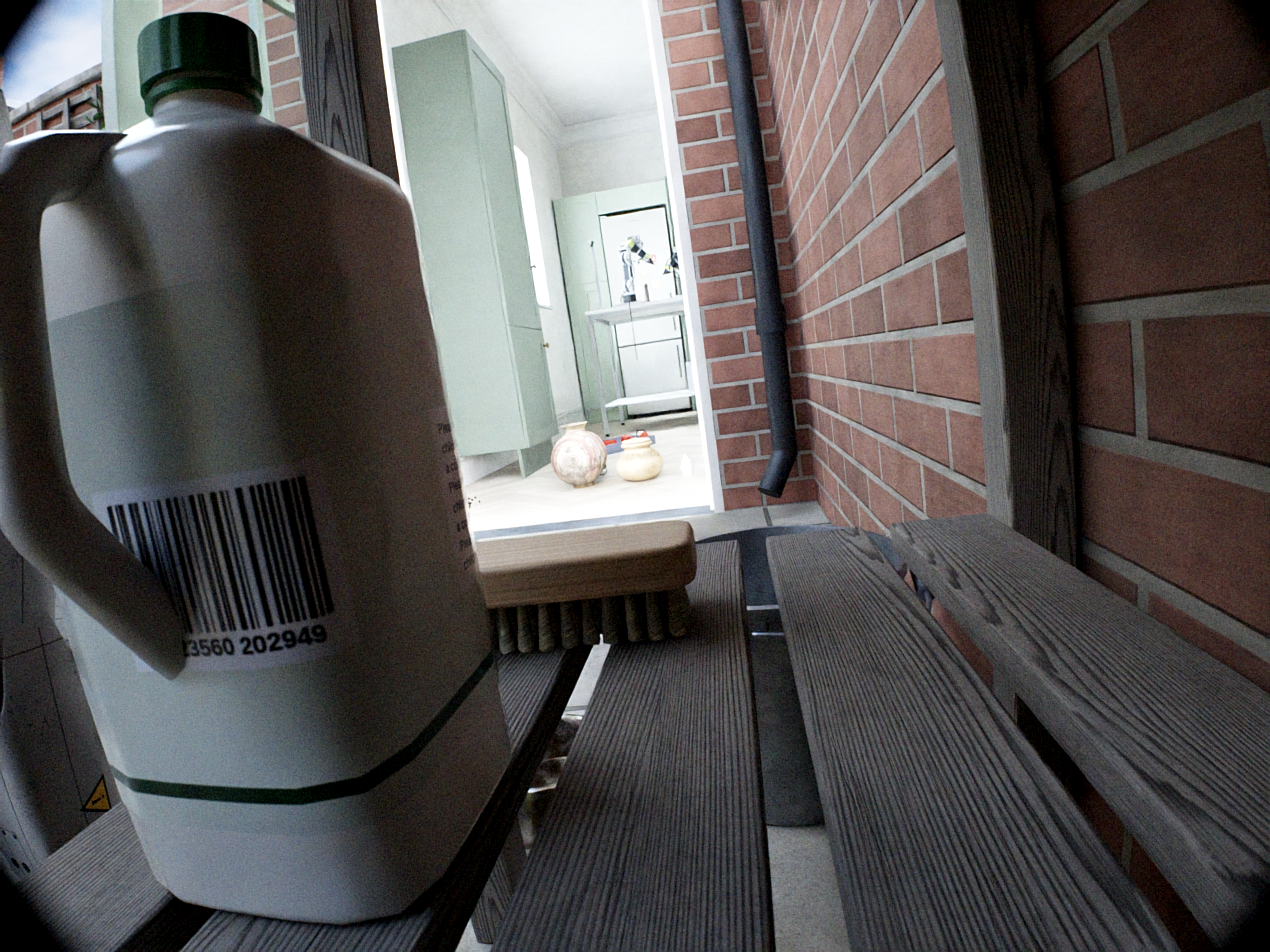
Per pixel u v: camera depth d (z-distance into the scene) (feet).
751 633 1.832
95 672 0.514
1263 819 0.463
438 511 0.650
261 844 0.514
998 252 1.294
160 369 0.454
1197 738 0.595
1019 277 1.297
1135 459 1.137
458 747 0.632
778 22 4.587
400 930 0.523
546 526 6.927
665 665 0.974
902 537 1.432
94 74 6.392
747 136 5.523
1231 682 0.671
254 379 0.461
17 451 0.376
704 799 0.657
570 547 1.108
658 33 5.806
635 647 1.052
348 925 0.532
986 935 0.438
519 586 1.049
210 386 0.455
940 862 0.520
